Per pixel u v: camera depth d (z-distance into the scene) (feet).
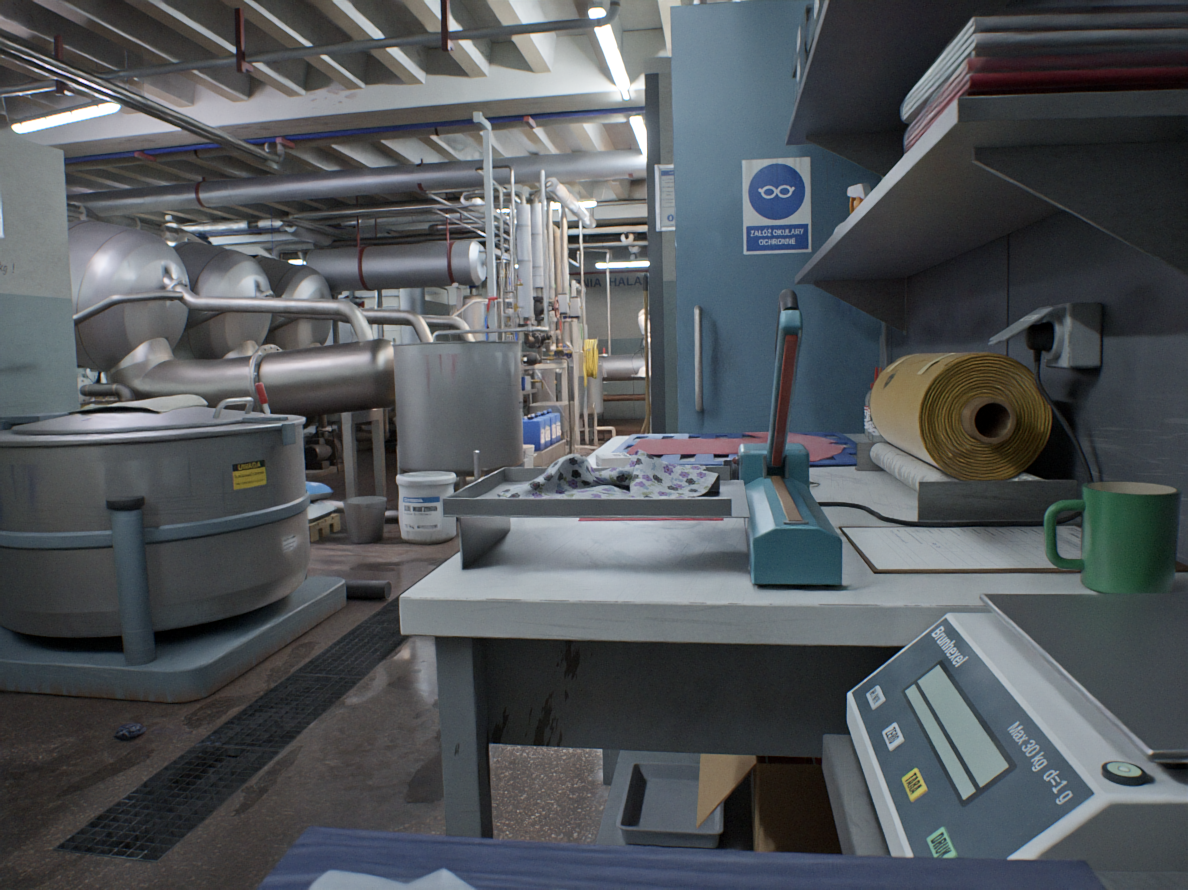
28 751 7.827
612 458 5.246
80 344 20.749
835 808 2.171
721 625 2.502
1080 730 1.580
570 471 3.282
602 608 2.553
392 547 16.779
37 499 9.007
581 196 33.809
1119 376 3.256
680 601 2.522
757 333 8.340
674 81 8.208
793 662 2.672
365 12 15.968
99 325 20.482
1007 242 4.549
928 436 3.715
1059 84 2.557
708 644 2.708
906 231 4.388
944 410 3.696
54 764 7.565
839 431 8.315
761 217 8.216
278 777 7.340
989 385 3.657
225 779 7.369
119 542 8.945
